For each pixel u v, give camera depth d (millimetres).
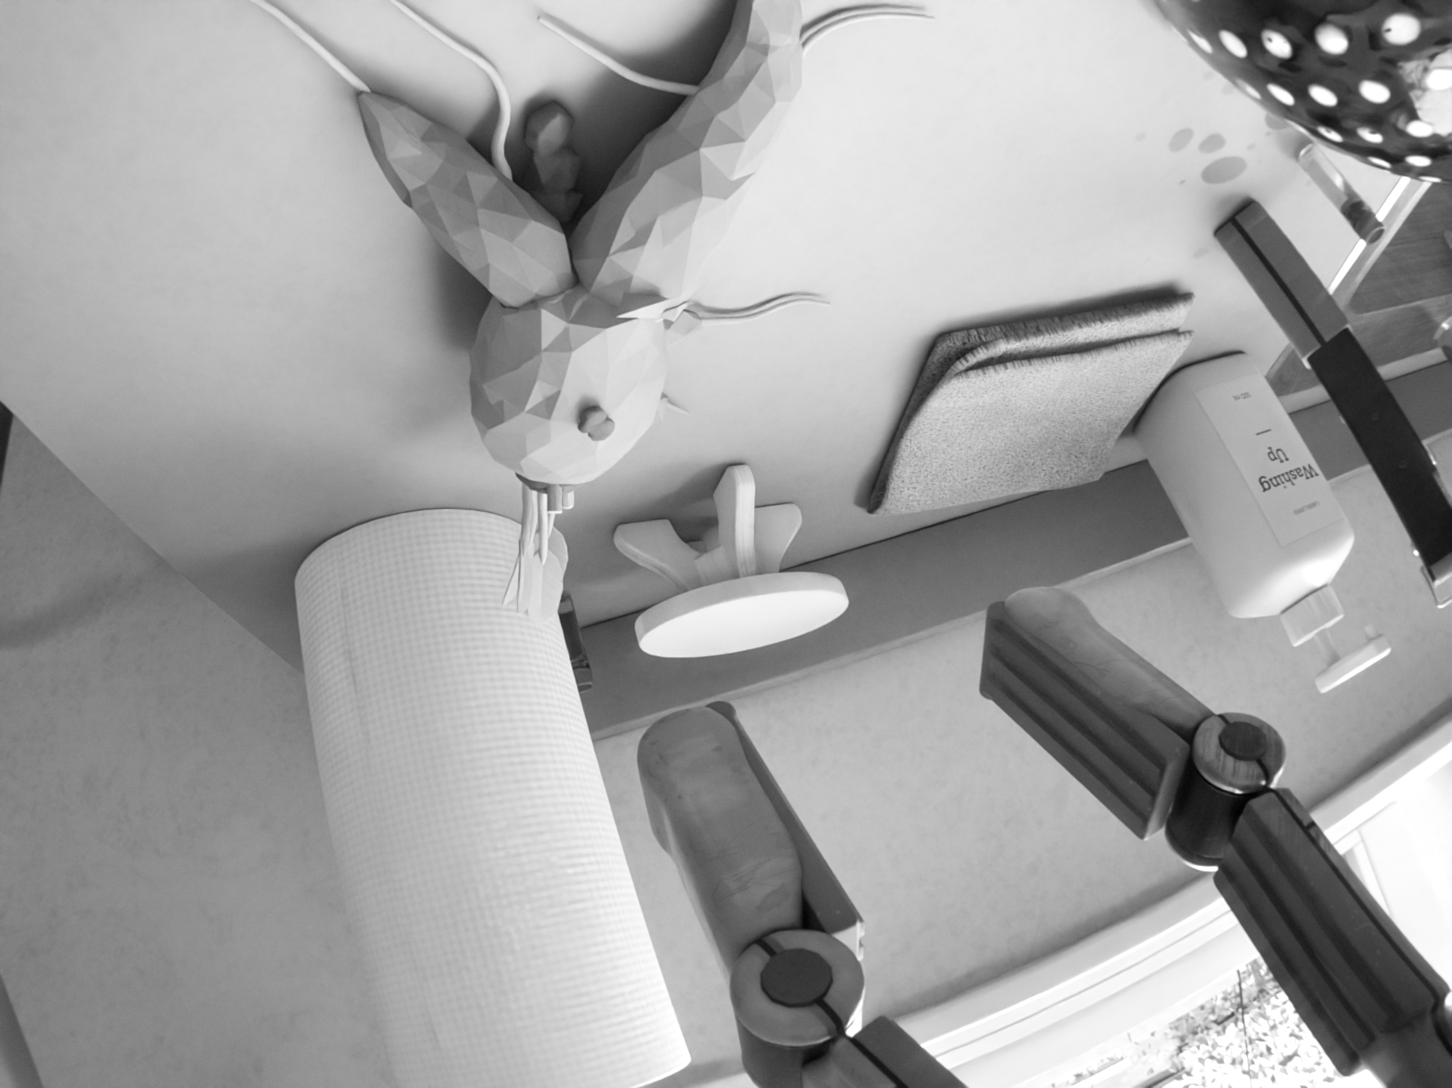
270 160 181
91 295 188
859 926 78
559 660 344
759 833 86
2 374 193
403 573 317
